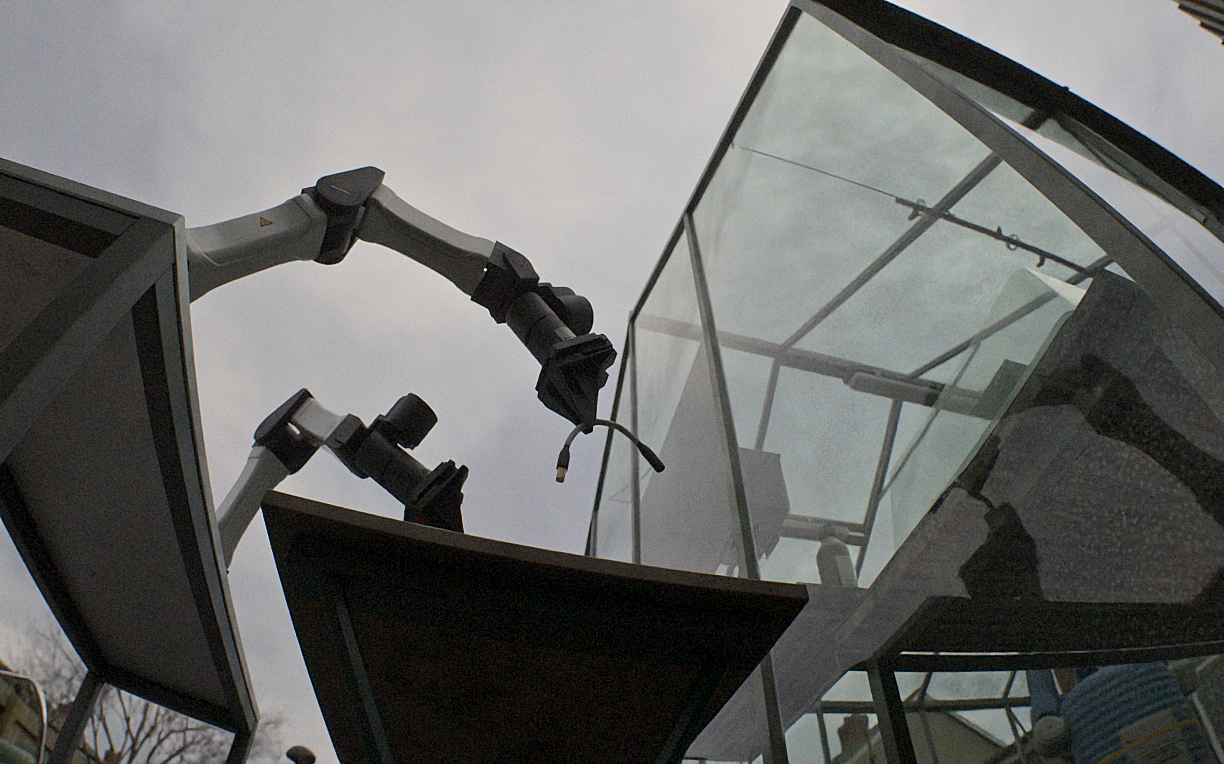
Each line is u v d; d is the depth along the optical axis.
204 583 0.561
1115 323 0.410
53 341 0.260
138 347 0.384
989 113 0.502
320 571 0.480
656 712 0.684
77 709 0.718
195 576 0.554
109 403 0.452
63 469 0.509
